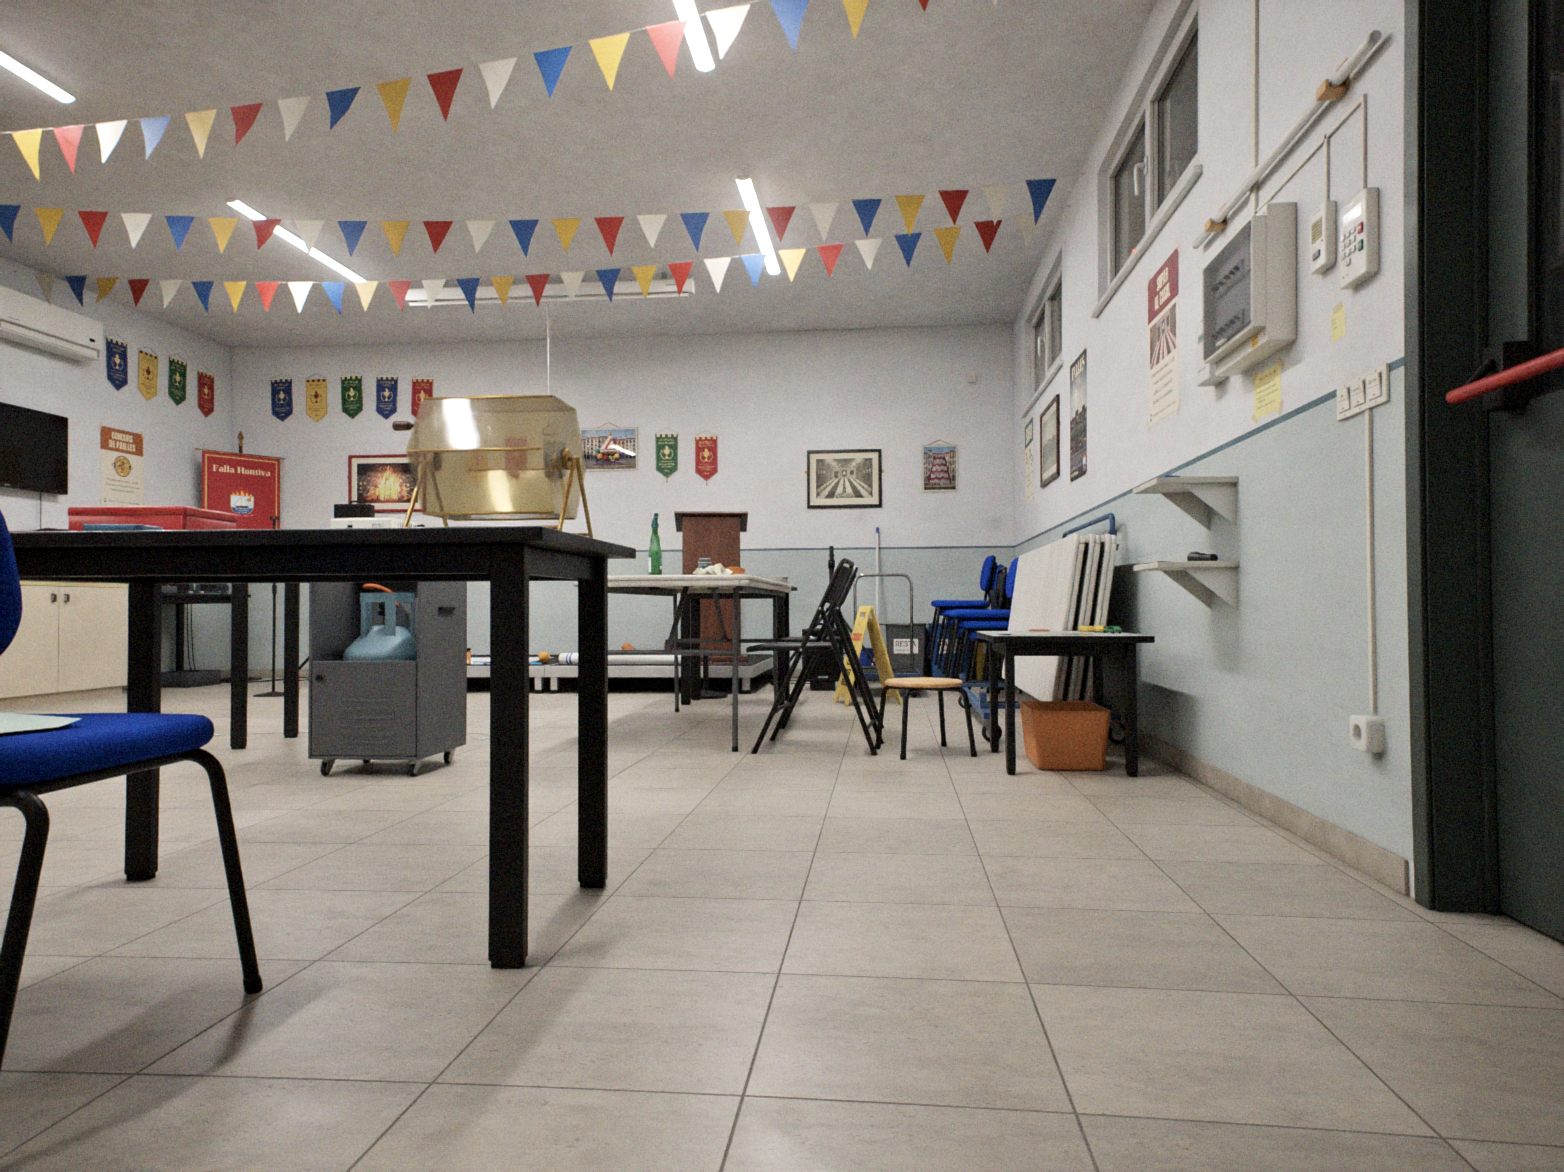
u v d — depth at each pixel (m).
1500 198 1.912
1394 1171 1.060
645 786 3.298
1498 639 1.916
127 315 7.761
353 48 4.213
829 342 8.379
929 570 8.251
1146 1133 1.127
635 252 6.561
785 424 8.405
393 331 8.417
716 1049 1.337
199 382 8.526
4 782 1.167
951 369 8.265
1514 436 1.866
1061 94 4.595
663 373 8.528
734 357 8.464
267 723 5.247
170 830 2.713
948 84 4.496
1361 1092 1.227
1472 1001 1.510
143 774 2.217
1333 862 2.308
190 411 8.423
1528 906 1.842
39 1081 1.283
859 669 4.860
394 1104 1.202
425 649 3.544
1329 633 2.388
